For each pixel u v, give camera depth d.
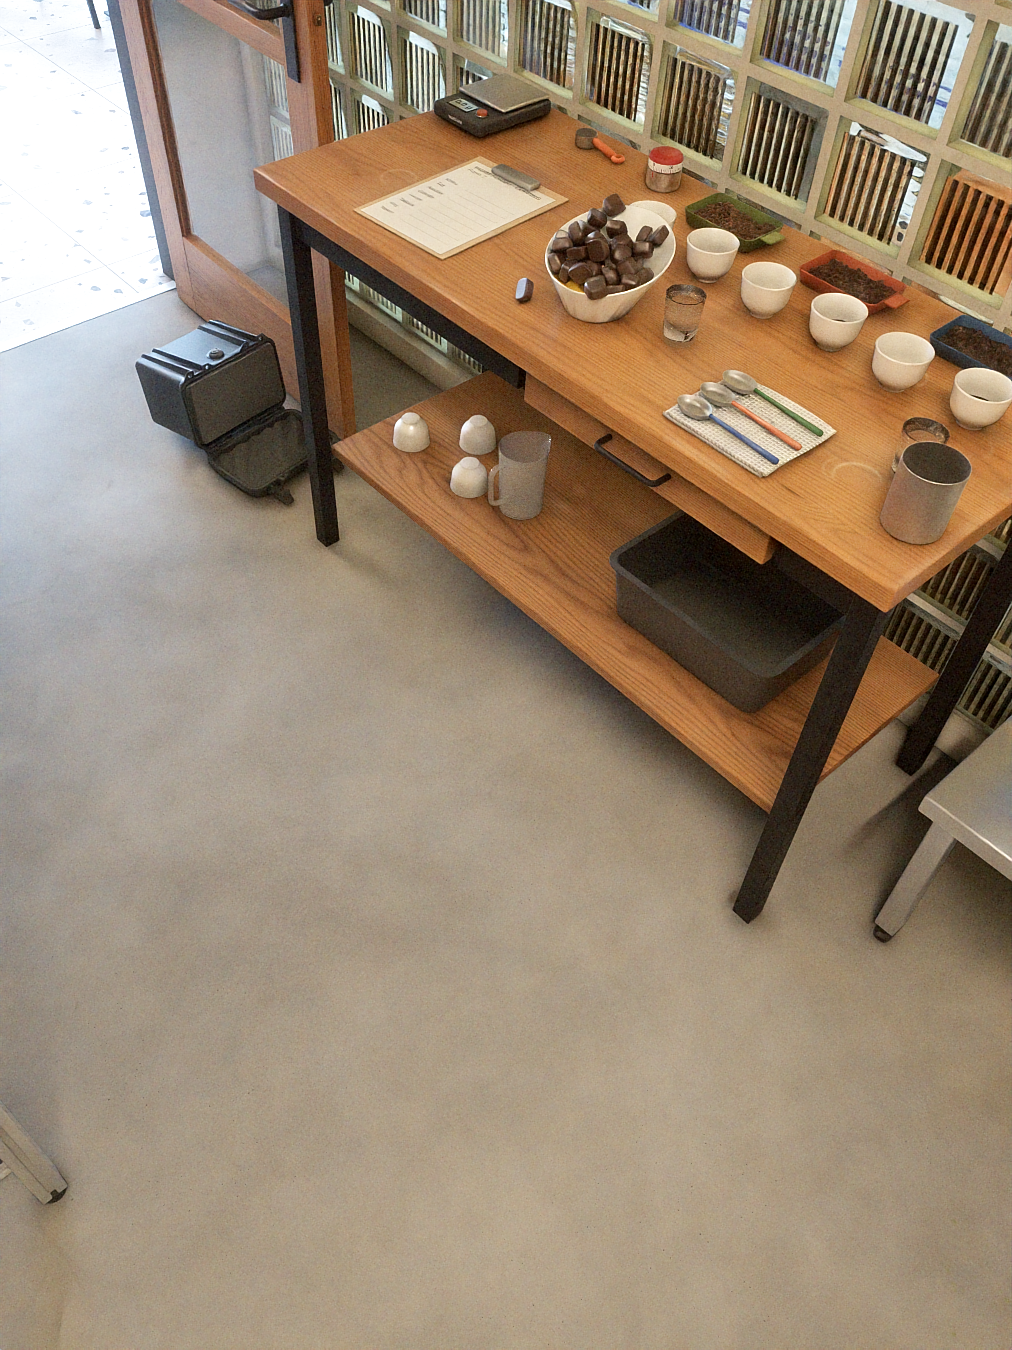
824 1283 1.669
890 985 1.988
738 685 1.971
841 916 2.075
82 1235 1.673
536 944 2.014
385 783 2.232
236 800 2.192
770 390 1.599
